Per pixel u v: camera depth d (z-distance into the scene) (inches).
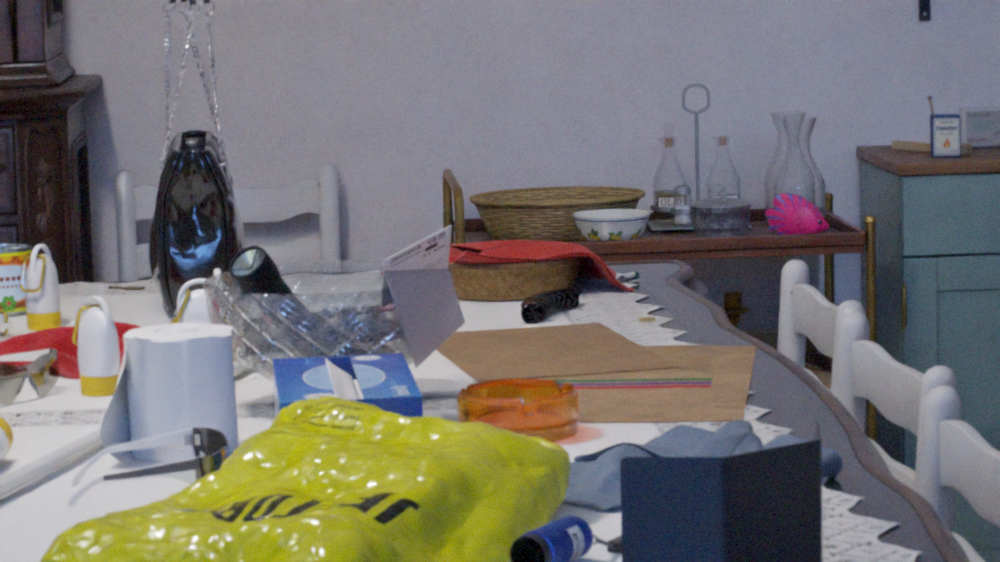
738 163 199.61
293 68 196.32
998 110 195.88
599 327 121.49
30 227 179.23
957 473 97.02
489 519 78.90
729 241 178.92
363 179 197.75
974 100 200.28
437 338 101.74
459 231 177.90
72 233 181.96
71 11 194.59
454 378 109.76
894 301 189.53
